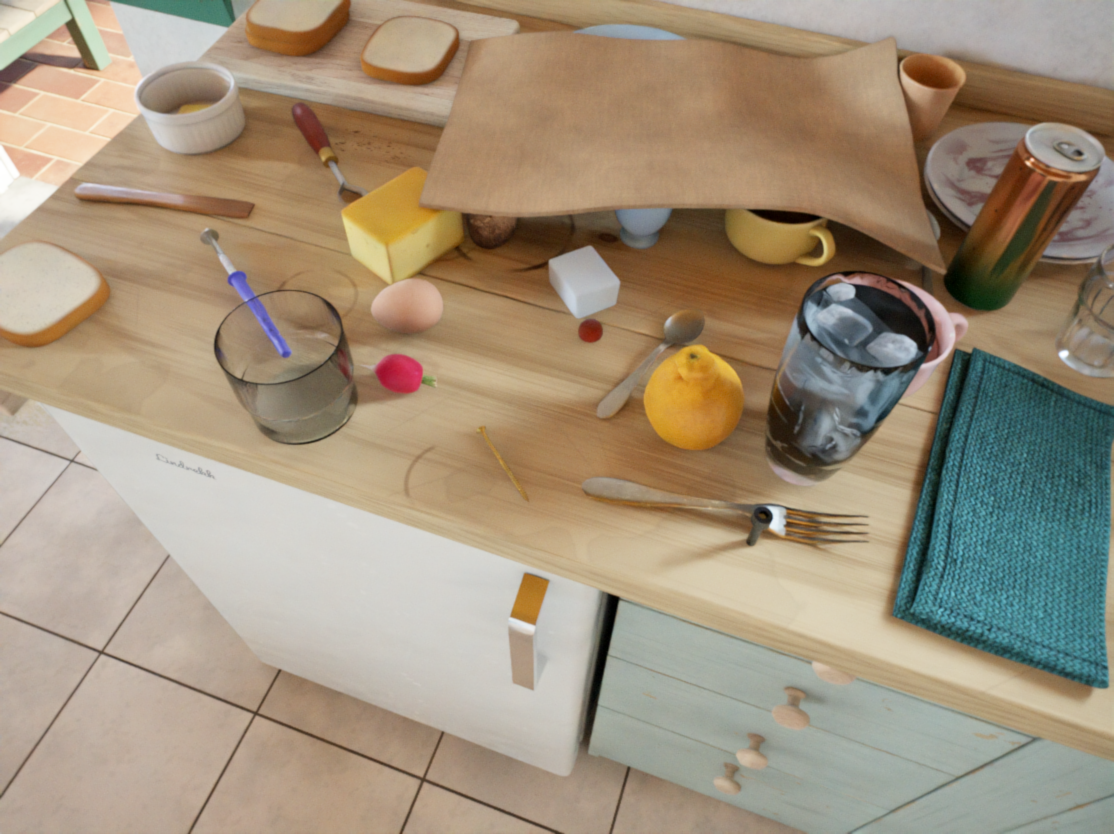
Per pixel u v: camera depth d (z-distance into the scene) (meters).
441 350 0.636
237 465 0.601
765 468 0.578
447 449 0.582
